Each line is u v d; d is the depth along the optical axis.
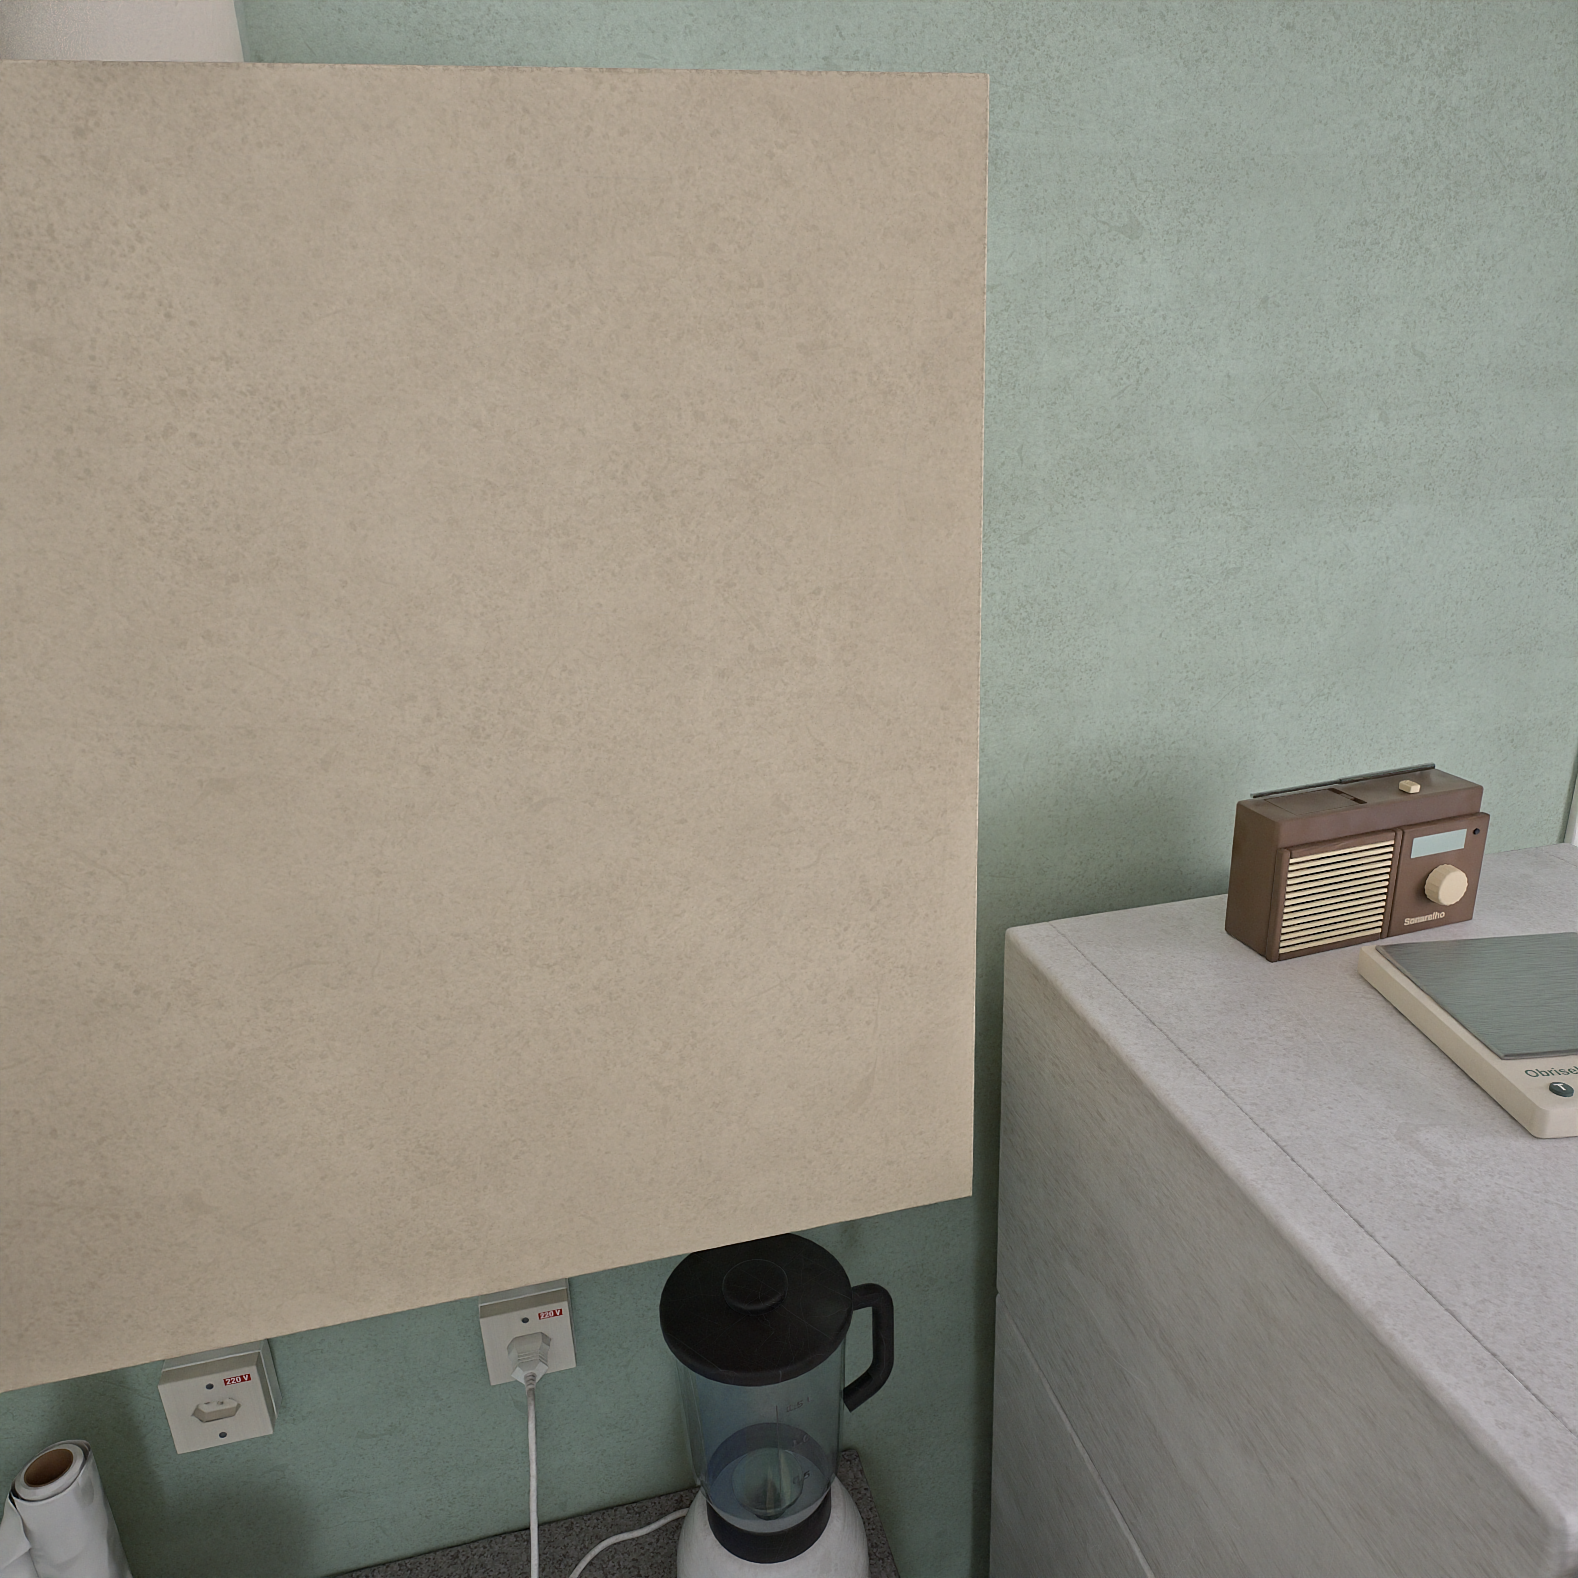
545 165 0.475
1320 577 0.984
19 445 0.462
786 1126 0.656
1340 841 0.846
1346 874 0.866
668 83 0.476
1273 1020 0.789
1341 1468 0.578
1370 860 0.860
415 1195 0.613
